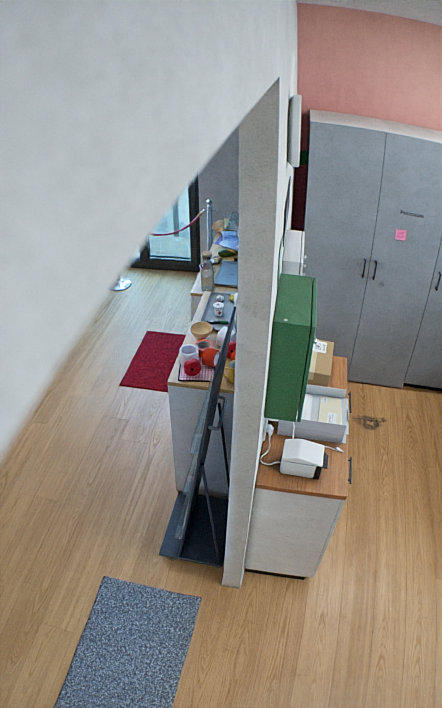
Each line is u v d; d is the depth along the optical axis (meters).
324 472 2.112
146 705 2.110
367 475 3.170
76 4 0.099
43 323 0.123
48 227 0.117
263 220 1.211
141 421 3.688
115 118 0.143
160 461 3.384
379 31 2.466
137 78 0.153
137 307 4.909
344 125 2.576
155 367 4.158
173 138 0.210
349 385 3.874
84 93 0.118
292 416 1.875
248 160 1.109
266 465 2.166
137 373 4.109
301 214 3.666
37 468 3.375
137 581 2.692
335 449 2.203
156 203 0.201
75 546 2.885
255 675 2.213
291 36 1.583
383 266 3.142
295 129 1.485
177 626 2.461
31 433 3.641
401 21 2.351
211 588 2.637
